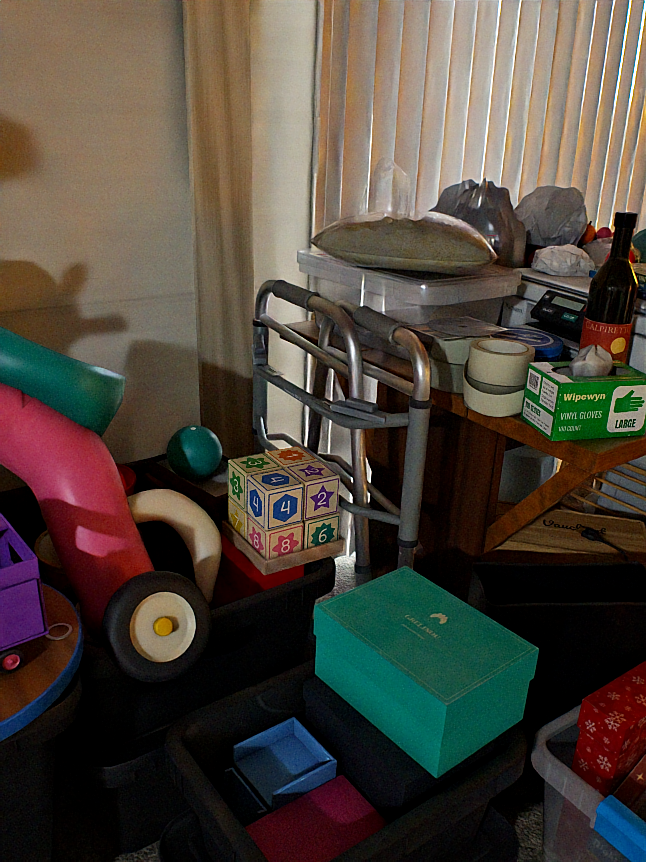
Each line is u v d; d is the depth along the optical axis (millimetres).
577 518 1613
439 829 888
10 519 1457
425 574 1509
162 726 1176
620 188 2331
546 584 1343
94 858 1230
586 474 1182
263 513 1200
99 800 1224
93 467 1126
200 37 1469
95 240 1528
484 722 940
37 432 1090
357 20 1602
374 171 1754
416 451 1152
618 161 2286
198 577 1240
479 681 902
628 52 2154
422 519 1485
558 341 1335
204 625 1054
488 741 964
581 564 1333
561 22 1956
